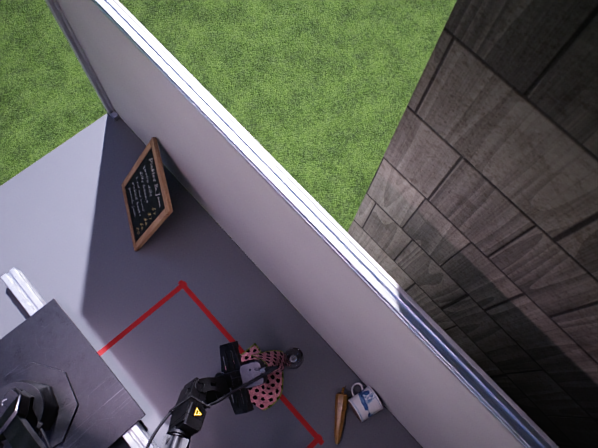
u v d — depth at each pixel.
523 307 0.708
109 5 0.777
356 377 1.310
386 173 0.764
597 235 0.506
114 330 1.318
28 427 1.008
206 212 1.439
